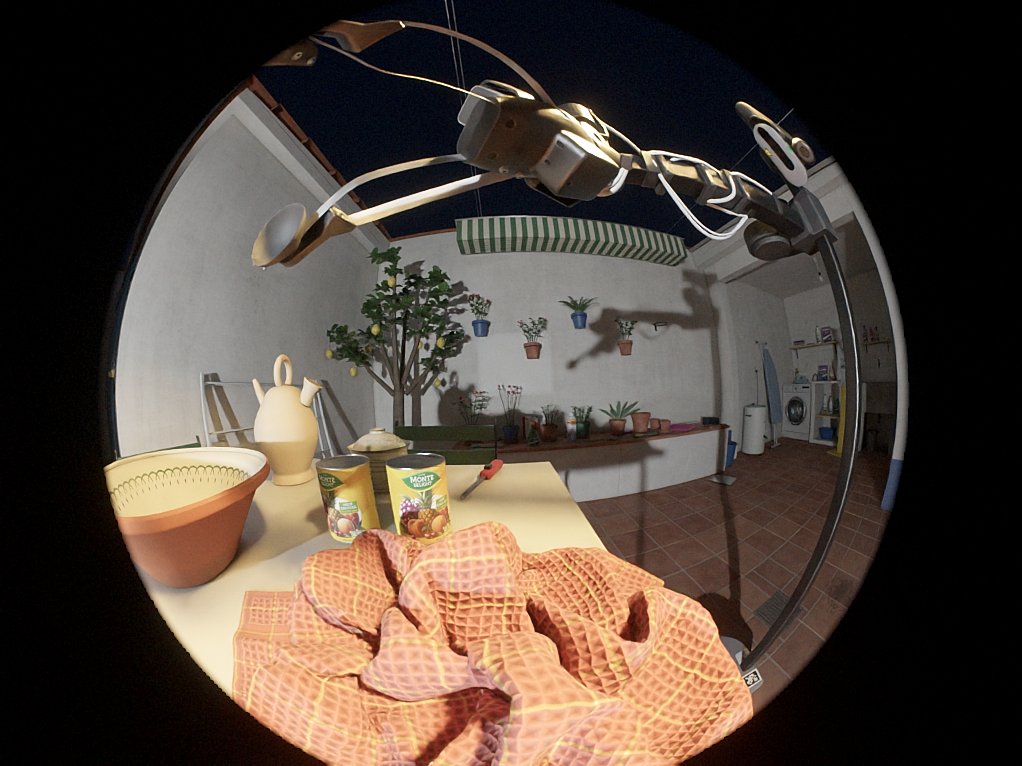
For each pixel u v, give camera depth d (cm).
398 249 156.3
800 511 69.2
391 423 229.0
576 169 10.7
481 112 7.8
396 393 174.6
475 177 13.6
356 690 5.0
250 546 16.3
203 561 6.6
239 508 13.3
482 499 41.1
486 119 8.0
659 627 9.0
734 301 225.1
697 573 74.8
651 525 131.2
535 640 8.4
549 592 17.2
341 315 170.1
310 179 88.0
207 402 54.5
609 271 226.3
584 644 8.4
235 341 71.3
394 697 5.6
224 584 8.0
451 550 13.9
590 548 20.0
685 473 184.9
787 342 224.5
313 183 92.9
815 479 86.3
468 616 12.3
